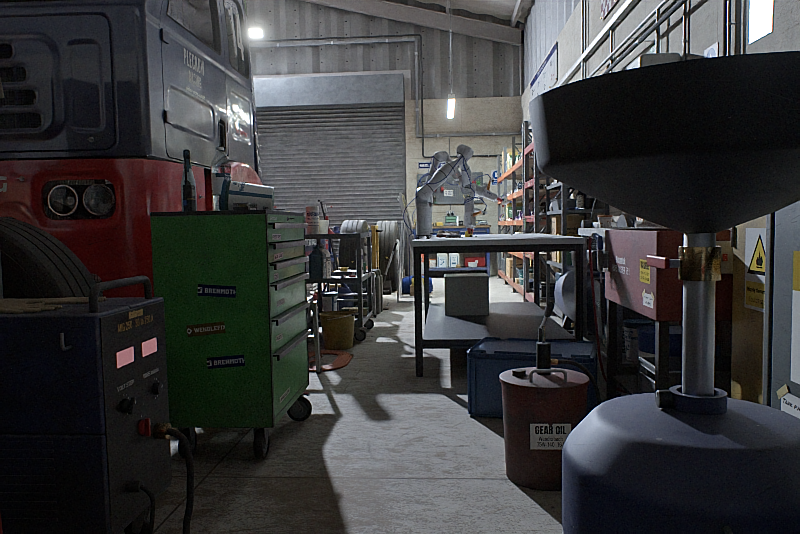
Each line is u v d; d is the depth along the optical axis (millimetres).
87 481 1602
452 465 2528
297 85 11548
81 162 3070
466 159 4474
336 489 2319
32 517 1618
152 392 1852
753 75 712
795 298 1174
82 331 1575
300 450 2733
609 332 3185
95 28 3087
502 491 2273
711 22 3440
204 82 3863
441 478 2401
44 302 1794
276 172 12115
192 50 3696
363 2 11597
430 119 11768
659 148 767
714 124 734
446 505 2169
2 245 2320
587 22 6336
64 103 3112
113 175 3082
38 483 1611
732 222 905
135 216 3121
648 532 841
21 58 3078
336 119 11967
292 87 11557
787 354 1206
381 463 2564
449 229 11316
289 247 2859
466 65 11692
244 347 2529
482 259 11613
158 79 3234
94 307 1602
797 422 941
